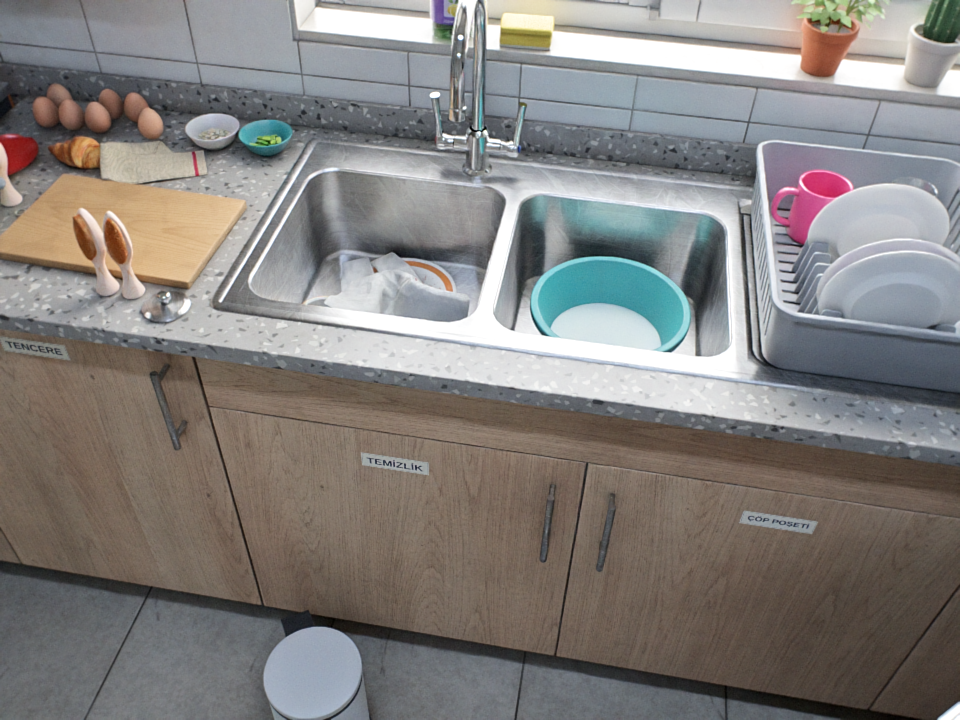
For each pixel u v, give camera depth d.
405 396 1.297
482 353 1.235
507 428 1.307
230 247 1.394
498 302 1.342
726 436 1.240
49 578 1.975
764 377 1.210
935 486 1.237
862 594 1.436
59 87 1.617
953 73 1.502
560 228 1.563
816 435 1.153
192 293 1.311
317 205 1.584
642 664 1.708
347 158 1.588
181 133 1.640
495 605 1.652
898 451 1.148
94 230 1.228
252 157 1.587
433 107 1.498
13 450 1.572
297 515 1.559
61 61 1.675
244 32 1.570
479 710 1.785
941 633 1.473
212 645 1.871
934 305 1.150
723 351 1.301
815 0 1.384
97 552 1.772
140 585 1.969
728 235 1.449
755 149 1.545
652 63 1.499
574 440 1.300
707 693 1.823
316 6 1.632
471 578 1.603
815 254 1.292
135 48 1.629
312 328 1.263
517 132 1.502
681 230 1.525
